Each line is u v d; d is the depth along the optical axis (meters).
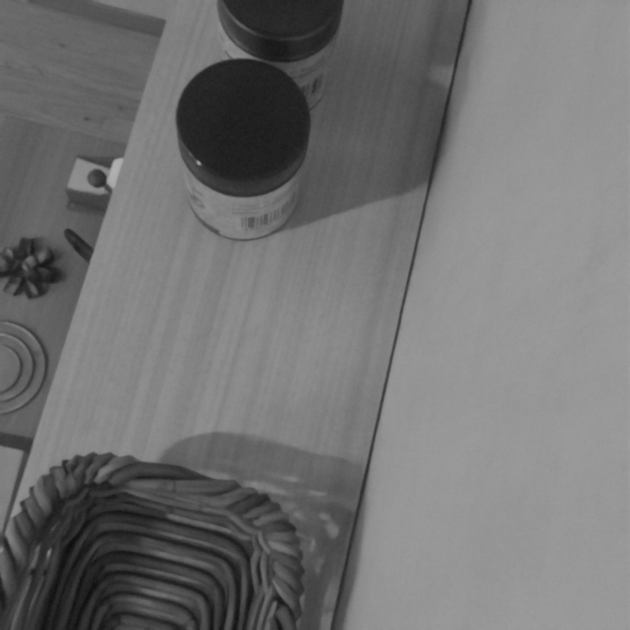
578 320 0.232
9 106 2.201
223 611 0.543
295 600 0.489
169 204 0.608
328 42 0.553
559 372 0.237
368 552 0.491
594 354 0.214
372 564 0.467
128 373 0.579
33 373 1.167
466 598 0.272
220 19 0.545
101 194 1.164
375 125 0.635
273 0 0.528
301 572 0.497
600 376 0.206
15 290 1.190
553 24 0.355
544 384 0.248
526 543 0.229
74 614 0.536
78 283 1.199
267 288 0.600
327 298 0.602
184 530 0.553
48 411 0.569
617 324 0.204
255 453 0.574
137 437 0.570
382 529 0.463
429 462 0.383
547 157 0.310
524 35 0.412
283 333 0.594
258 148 0.506
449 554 0.307
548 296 0.266
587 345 0.221
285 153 0.506
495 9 0.528
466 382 0.349
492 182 0.400
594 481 0.194
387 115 0.638
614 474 0.184
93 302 0.588
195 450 0.571
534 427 0.247
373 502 0.520
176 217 0.606
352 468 0.577
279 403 0.583
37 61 2.236
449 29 0.658
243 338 0.591
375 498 0.516
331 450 0.579
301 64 0.554
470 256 0.408
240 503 0.499
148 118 0.621
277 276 0.603
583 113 0.278
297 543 0.501
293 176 0.533
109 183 1.148
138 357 0.582
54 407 0.570
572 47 0.314
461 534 0.298
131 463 0.504
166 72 0.630
